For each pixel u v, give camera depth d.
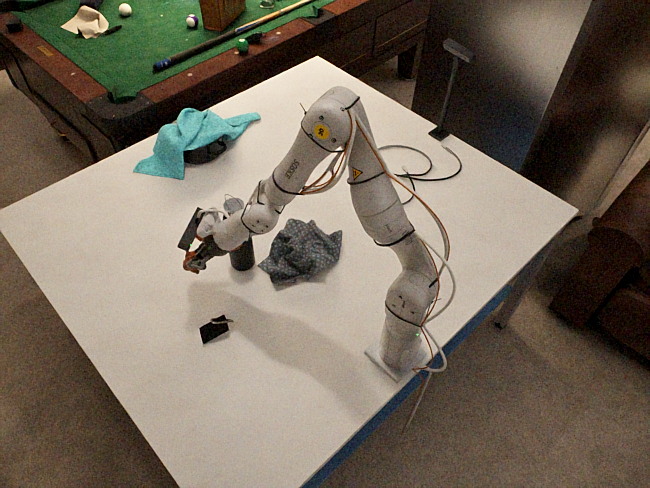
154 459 1.871
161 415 1.220
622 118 2.093
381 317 1.408
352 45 2.654
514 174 1.796
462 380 2.094
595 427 1.976
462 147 1.886
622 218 1.844
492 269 1.522
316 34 2.388
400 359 1.257
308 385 1.276
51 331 2.205
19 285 2.357
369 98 2.075
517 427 1.972
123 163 1.796
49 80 2.114
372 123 1.969
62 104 2.246
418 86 2.530
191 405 1.238
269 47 2.221
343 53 2.636
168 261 1.520
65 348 2.154
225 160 1.815
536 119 1.869
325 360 1.321
